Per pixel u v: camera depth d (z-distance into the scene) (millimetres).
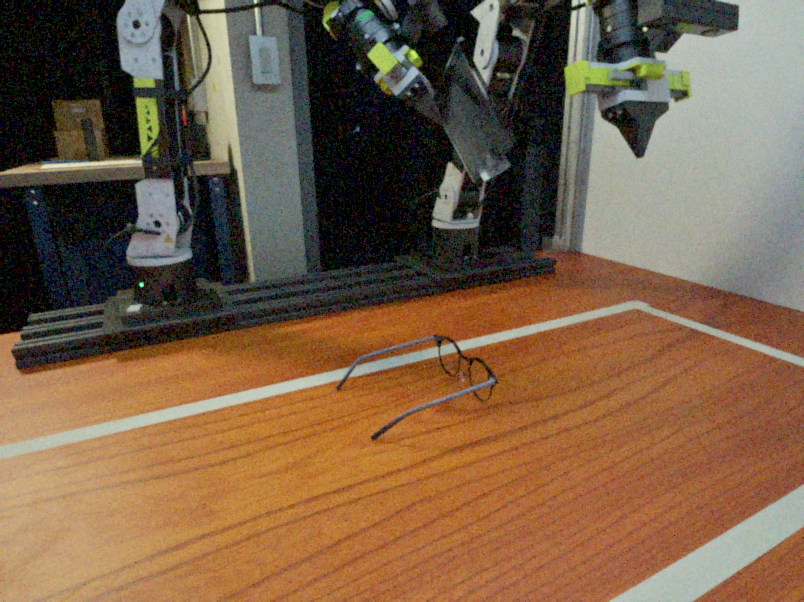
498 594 334
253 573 353
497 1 731
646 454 474
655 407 554
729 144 887
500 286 989
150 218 727
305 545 377
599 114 1127
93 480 450
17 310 3147
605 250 1179
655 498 417
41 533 388
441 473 455
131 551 372
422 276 954
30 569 355
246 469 464
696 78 919
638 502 413
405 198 4340
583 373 634
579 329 772
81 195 1593
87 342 698
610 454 476
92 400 588
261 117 1360
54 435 518
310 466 467
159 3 635
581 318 816
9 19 5142
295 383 622
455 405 567
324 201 7126
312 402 578
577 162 1189
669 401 565
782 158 815
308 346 729
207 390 608
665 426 518
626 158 1085
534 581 343
